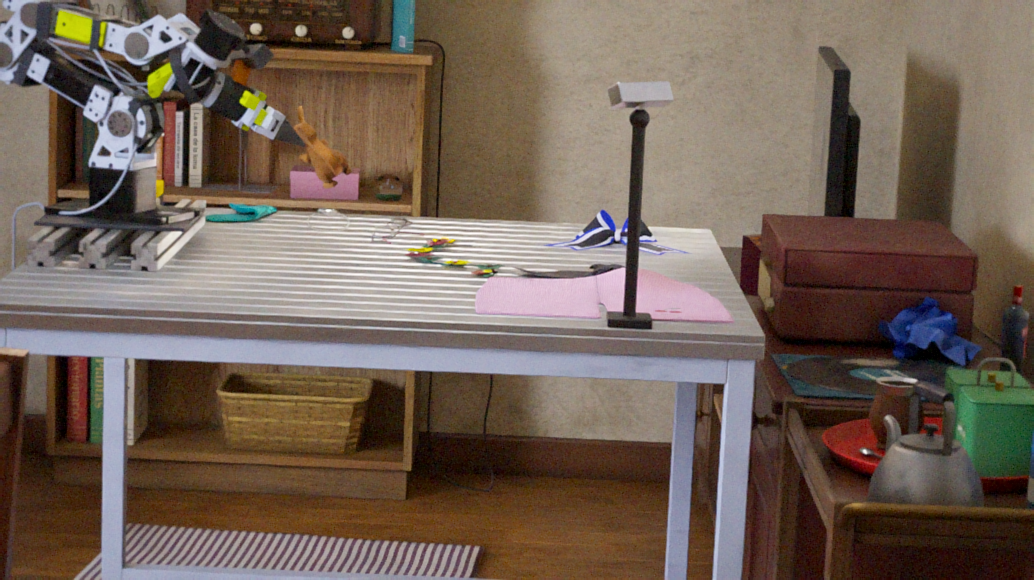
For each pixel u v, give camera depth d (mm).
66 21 3520
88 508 5267
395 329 3064
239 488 5456
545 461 5719
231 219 3854
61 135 5336
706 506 5518
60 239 3387
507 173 5611
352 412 5428
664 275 3521
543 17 5545
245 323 3064
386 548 5023
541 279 3411
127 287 3213
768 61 5556
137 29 3481
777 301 3923
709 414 5151
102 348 3081
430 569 4888
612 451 5712
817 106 5171
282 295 3204
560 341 3066
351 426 5443
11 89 5591
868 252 3866
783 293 3882
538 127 5591
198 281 3292
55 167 5299
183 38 3458
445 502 5452
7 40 3556
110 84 3579
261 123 3489
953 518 2740
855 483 3061
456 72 5570
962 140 4722
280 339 3069
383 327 3068
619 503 5511
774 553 3427
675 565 4084
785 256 3869
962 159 4713
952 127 4844
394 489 5452
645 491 5633
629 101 3016
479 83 5574
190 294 3181
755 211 5619
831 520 2813
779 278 3907
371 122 5567
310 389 5650
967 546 2819
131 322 3064
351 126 5569
